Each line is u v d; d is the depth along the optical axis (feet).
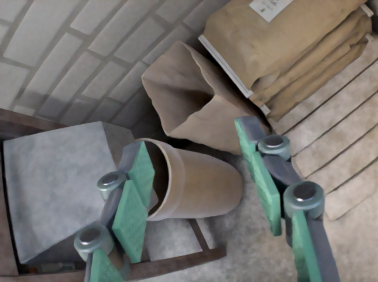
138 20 2.978
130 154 0.535
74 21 2.644
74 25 2.683
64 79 3.210
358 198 2.981
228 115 3.221
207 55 3.898
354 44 2.860
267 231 3.960
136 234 0.422
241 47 2.695
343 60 3.125
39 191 2.371
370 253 3.027
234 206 4.171
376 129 2.968
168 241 4.948
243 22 2.727
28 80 2.972
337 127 3.280
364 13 2.493
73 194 2.363
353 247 3.188
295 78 2.935
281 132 3.726
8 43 2.459
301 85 3.137
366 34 3.032
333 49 2.924
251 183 4.248
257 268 3.929
